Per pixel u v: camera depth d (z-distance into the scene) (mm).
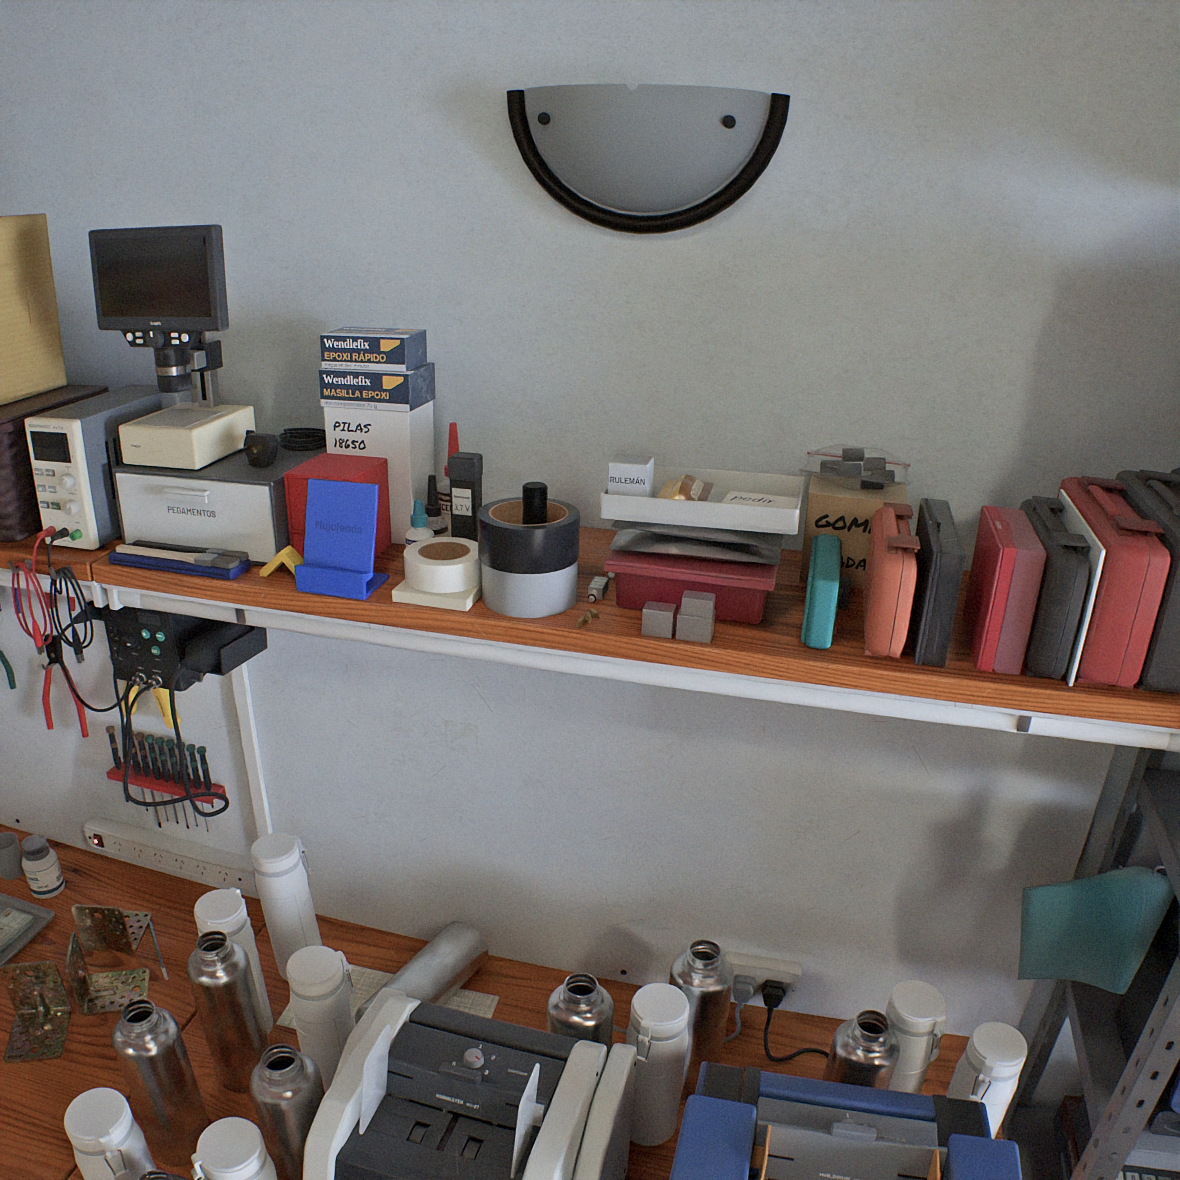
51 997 1344
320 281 1187
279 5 1059
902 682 881
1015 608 943
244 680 1430
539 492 954
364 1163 879
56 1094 1216
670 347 1113
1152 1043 933
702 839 1346
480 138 1070
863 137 970
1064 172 929
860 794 1255
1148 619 809
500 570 954
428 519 1183
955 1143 842
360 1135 914
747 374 1103
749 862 1342
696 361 1112
